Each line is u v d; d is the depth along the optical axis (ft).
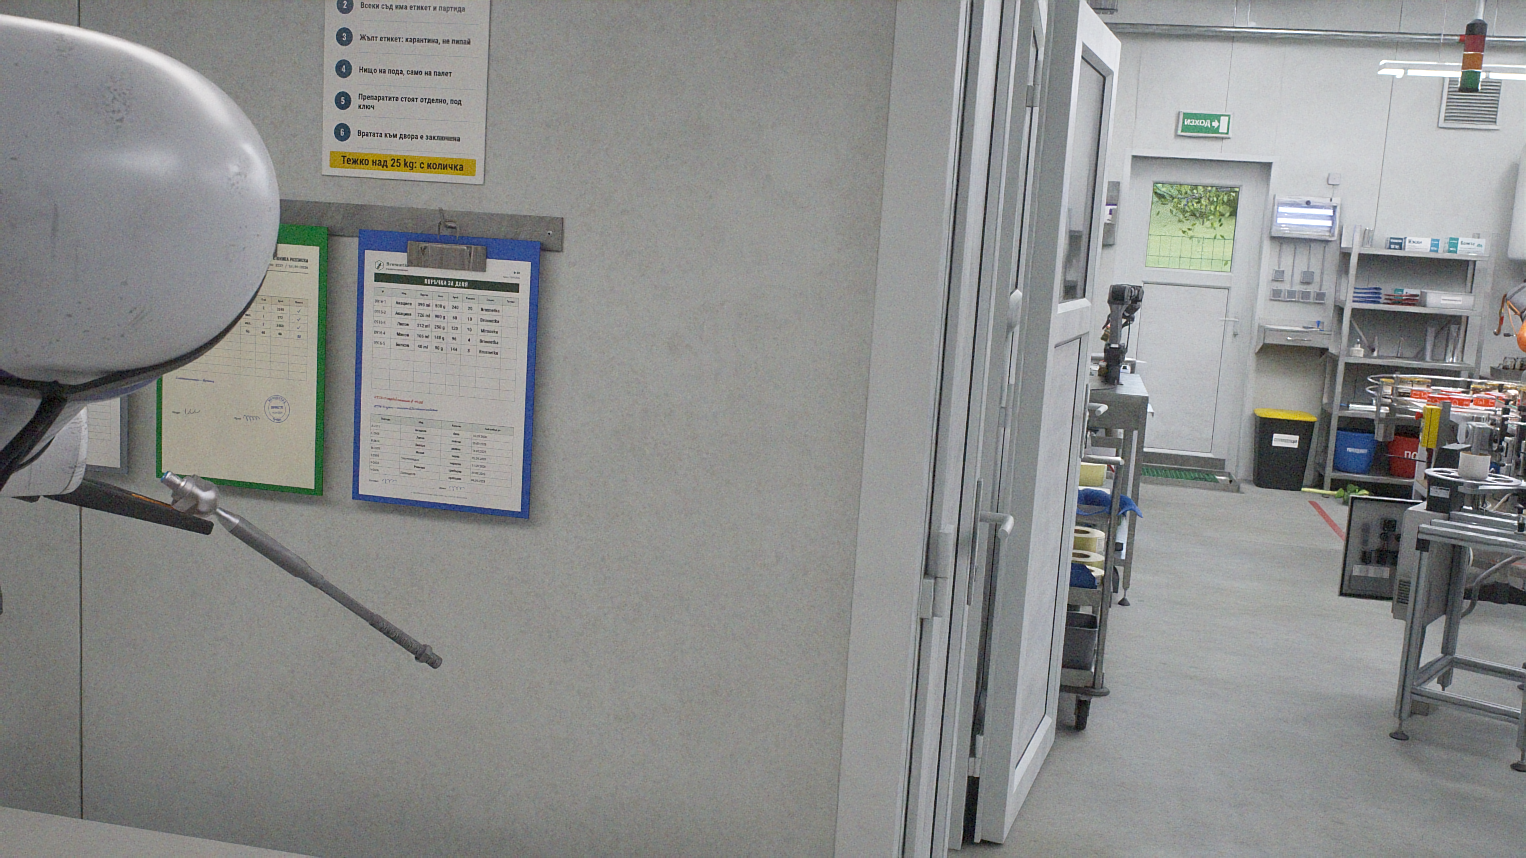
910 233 5.261
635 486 5.675
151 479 6.129
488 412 5.688
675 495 5.645
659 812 5.827
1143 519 26.694
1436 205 30.583
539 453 5.743
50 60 1.522
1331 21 30.568
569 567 5.777
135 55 1.603
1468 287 30.600
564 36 5.509
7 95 1.476
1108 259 32.137
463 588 5.886
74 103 1.509
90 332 1.589
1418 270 30.817
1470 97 30.121
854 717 5.535
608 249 5.578
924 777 6.133
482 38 5.569
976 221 7.254
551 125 5.564
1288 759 14.588
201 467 5.987
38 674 6.372
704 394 5.569
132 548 6.191
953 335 5.685
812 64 5.324
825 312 5.430
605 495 5.706
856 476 5.483
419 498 5.796
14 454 1.735
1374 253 29.547
